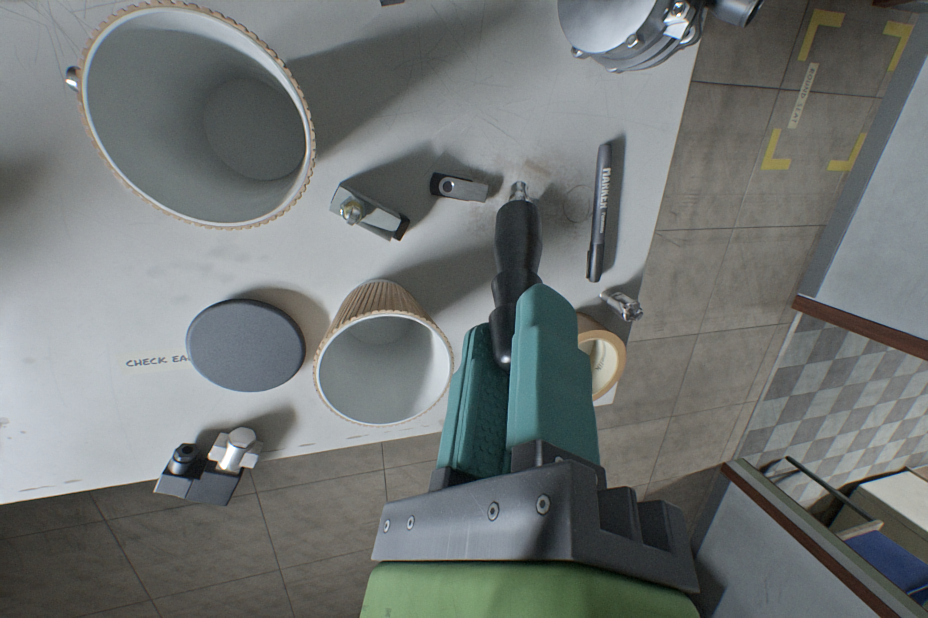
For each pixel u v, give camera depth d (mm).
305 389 388
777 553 1849
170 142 232
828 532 1719
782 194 1399
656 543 98
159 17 171
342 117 296
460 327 406
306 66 277
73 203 275
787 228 1478
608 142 362
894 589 1501
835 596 1620
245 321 327
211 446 387
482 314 406
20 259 280
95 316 309
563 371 133
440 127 318
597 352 460
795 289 1641
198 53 214
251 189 270
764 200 1388
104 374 330
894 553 1738
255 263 324
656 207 407
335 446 429
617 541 83
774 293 1618
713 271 1470
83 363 322
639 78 344
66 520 1191
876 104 1339
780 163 1335
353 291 333
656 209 408
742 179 1323
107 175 273
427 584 103
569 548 75
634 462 1870
